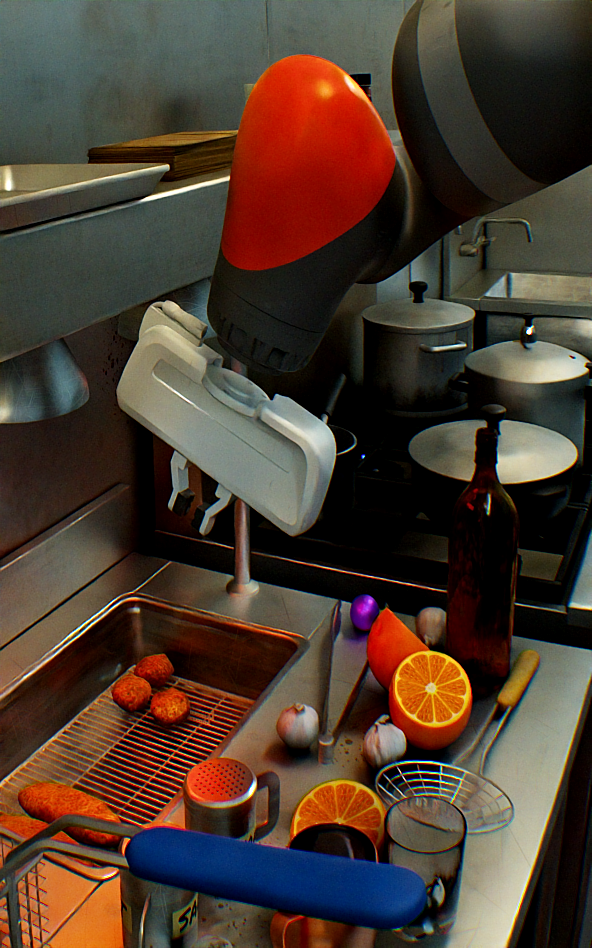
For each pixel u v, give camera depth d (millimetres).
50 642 1406
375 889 448
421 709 1061
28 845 630
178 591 1526
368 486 1797
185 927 823
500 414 1493
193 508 1686
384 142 756
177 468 863
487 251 3688
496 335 3234
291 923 775
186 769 1265
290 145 739
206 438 838
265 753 1118
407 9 2923
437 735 1043
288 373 1952
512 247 3626
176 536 1712
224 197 1199
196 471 1674
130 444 1708
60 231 935
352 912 443
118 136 1654
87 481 1606
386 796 1016
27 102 1458
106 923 883
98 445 1629
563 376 1632
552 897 1233
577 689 1143
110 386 1653
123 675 1465
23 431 1469
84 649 1423
